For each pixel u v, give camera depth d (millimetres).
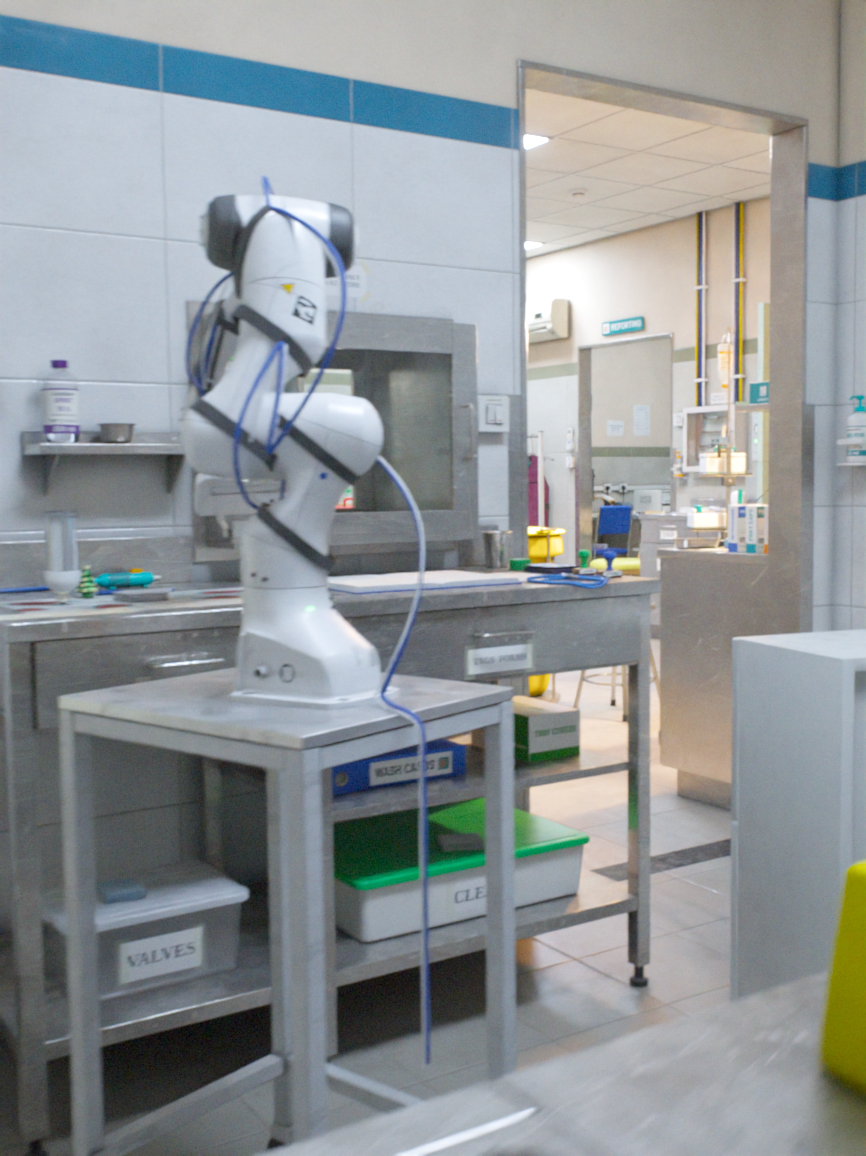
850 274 3717
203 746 1471
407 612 2313
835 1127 408
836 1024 438
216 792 2708
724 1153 393
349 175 2868
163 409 2662
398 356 3171
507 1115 418
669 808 4180
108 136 2568
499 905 1672
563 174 7511
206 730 1464
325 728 1407
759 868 2532
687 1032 479
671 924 3093
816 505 3769
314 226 1729
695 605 4189
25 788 1980
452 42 3003
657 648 8113
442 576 2606
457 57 3013
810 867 2377
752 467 8378
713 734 4148
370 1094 1846
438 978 2775
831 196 3730
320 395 1607
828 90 3707
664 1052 463
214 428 1581
